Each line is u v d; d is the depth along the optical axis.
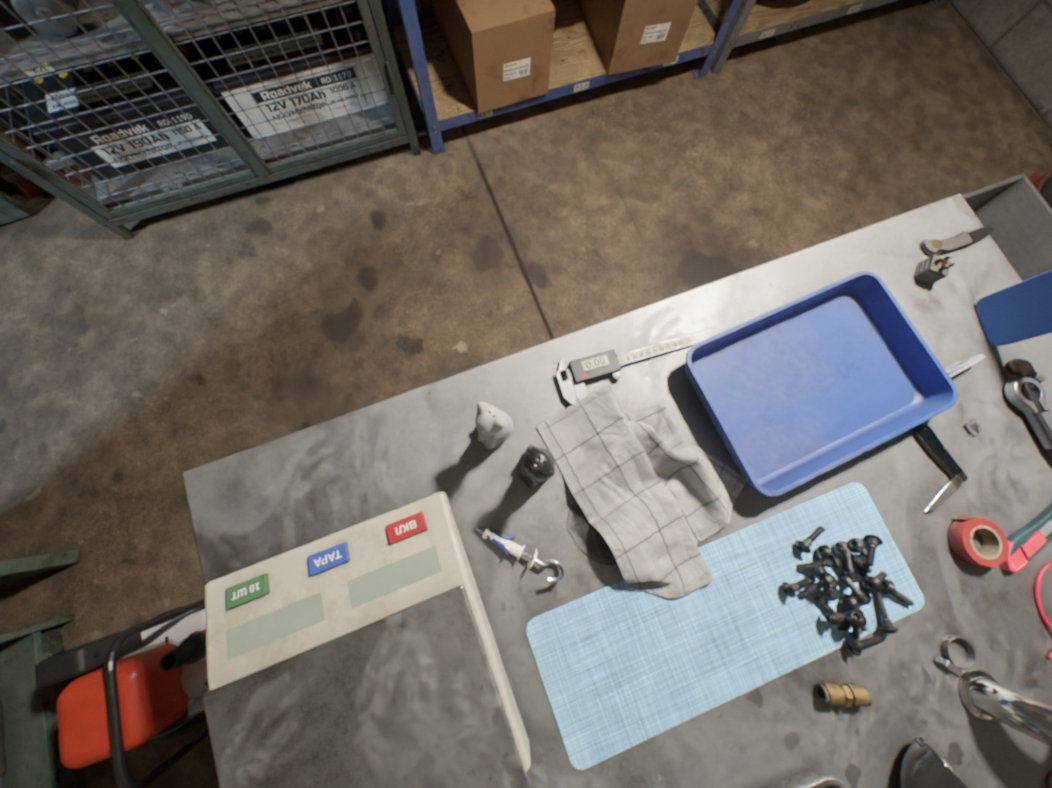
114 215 1.402
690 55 1.651
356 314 1.470
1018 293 0.544
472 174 1.622
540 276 1.530
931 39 1.873
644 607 0.488
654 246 1.576
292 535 0.494
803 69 1.805
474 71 1.369
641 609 0.487
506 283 1.519
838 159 1.700
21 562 1.104
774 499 0.523
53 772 1.057
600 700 0.464
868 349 0.571
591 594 0.489
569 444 0.529
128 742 0.873
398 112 1.436
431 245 1.544
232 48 1.290
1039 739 0.422
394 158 1.627
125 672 0.905
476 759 0.392
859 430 0.544
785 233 1.610
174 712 0.960
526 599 0.486
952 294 0.601
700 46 1.633
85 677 0.913
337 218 1.557
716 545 0.507
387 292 1.494
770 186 1.658
